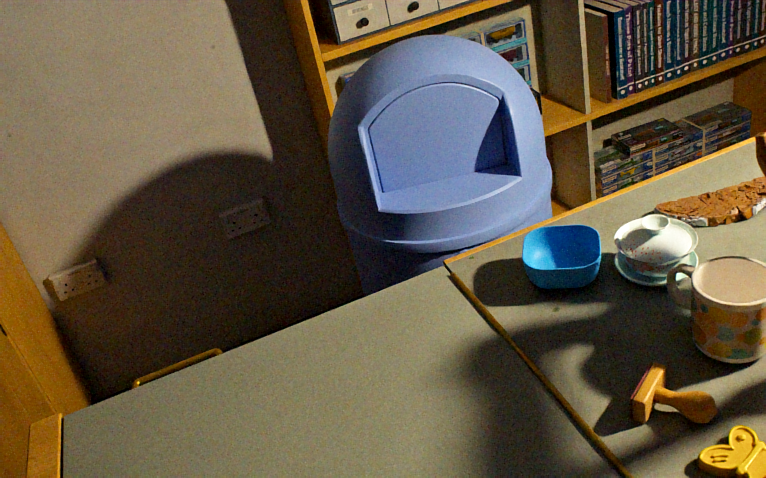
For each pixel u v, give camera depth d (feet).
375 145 4.711
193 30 6.674
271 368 3.119
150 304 7.745
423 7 6.537
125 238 7.331
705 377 2.575
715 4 7.580
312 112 7.412
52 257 7.162
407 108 4.599
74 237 7.149
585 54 7.243
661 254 2.944
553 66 7.843
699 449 2.336
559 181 8.678
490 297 3.203
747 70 8.762
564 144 8.235
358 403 2.837
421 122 4.655
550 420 2.567
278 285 8.173
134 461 2.829
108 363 7.885
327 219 8.014
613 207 3.576
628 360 2.722
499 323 3.049
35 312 6.861
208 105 7.025
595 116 7.595
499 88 4.583
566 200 8.681
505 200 4.656
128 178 7.074
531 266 3.074
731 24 7.774
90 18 6.338
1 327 5.823
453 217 4.603
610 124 8.690
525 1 7.616
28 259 7.089
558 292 3.133
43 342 6.761
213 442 2.826
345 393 2.898
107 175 6.992
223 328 8.178
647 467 2.323
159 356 8.060
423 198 4.713
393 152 4.747
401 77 4.553
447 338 3.040
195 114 7.021
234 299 8.063
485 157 4.816
